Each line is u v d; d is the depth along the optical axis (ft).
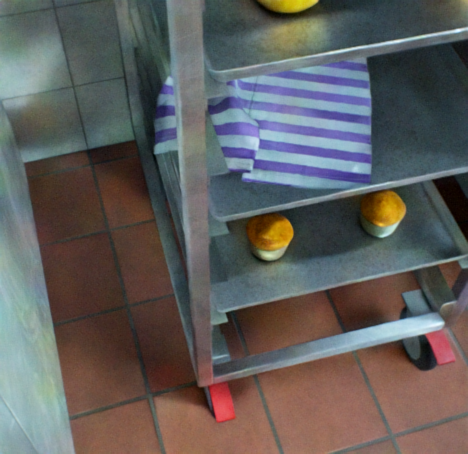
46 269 4.824
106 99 5.132
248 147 2.923
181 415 4.218
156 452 4.087
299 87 3.158
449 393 4.317
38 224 5.049
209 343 3.413
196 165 2.331
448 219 3.598
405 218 3.639
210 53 2.208
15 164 4.707
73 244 4.949
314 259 3.483
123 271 4.819
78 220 5.073
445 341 4.026
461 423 4.206
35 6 4.373
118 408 4.241
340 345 3.881
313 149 2.936
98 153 5.459
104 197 5.201
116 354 4.451
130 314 4.621
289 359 3.830
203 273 2.885
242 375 3.827
